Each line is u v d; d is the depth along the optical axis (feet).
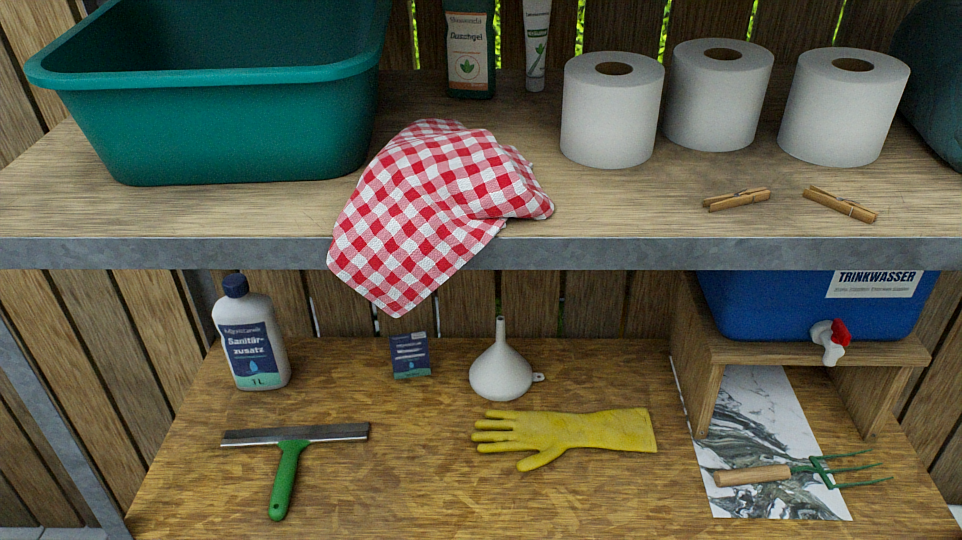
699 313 3.605
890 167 2.501
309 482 3.629
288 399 4.102
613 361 4.293
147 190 2.495
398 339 4.047
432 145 2.279
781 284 3.157
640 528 3.370
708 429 3.844
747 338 3.368
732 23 3.382
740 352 3.366
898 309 3.242
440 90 3.181
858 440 3.769
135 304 4.639
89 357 4.997
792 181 2.439
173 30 3.019
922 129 2.574
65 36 2.482
